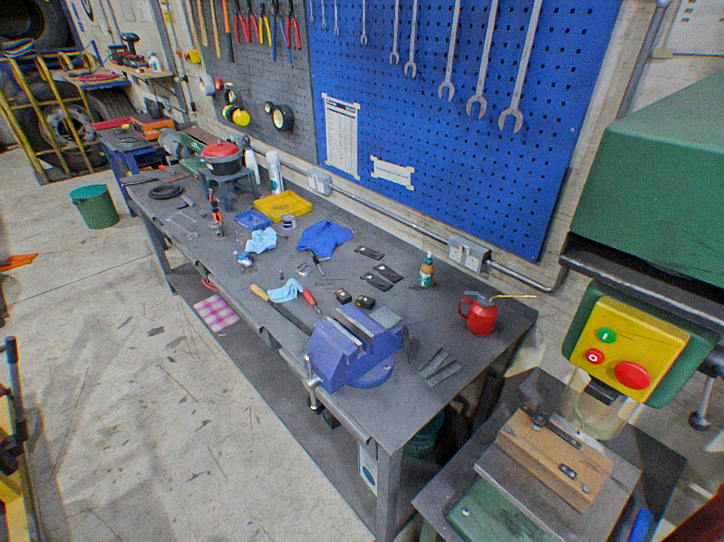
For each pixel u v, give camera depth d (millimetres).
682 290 438
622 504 757
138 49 3234
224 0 1820
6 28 5326
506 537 908
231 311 2433
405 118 1341
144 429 1976
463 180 1265
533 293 1270
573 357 553
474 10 1039
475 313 1218
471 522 934
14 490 1537
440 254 1524
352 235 1770
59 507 1679
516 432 822
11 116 4107
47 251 3366
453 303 1386
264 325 1304
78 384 2210
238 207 2027
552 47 915
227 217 1938
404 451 1665
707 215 367
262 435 1943
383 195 1634
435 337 1251
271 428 1973
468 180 1250
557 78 934
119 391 2168
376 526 1377
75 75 3806
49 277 3054
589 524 729
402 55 1244
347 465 1635
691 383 1014
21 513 1515
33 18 5194
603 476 746
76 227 3710
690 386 1019
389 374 1114
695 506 1148
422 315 1336
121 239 3519
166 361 2342
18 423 1667
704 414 609
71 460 1848
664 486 1040
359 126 1535
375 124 1464
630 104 866
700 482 1106
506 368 1507
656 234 405
